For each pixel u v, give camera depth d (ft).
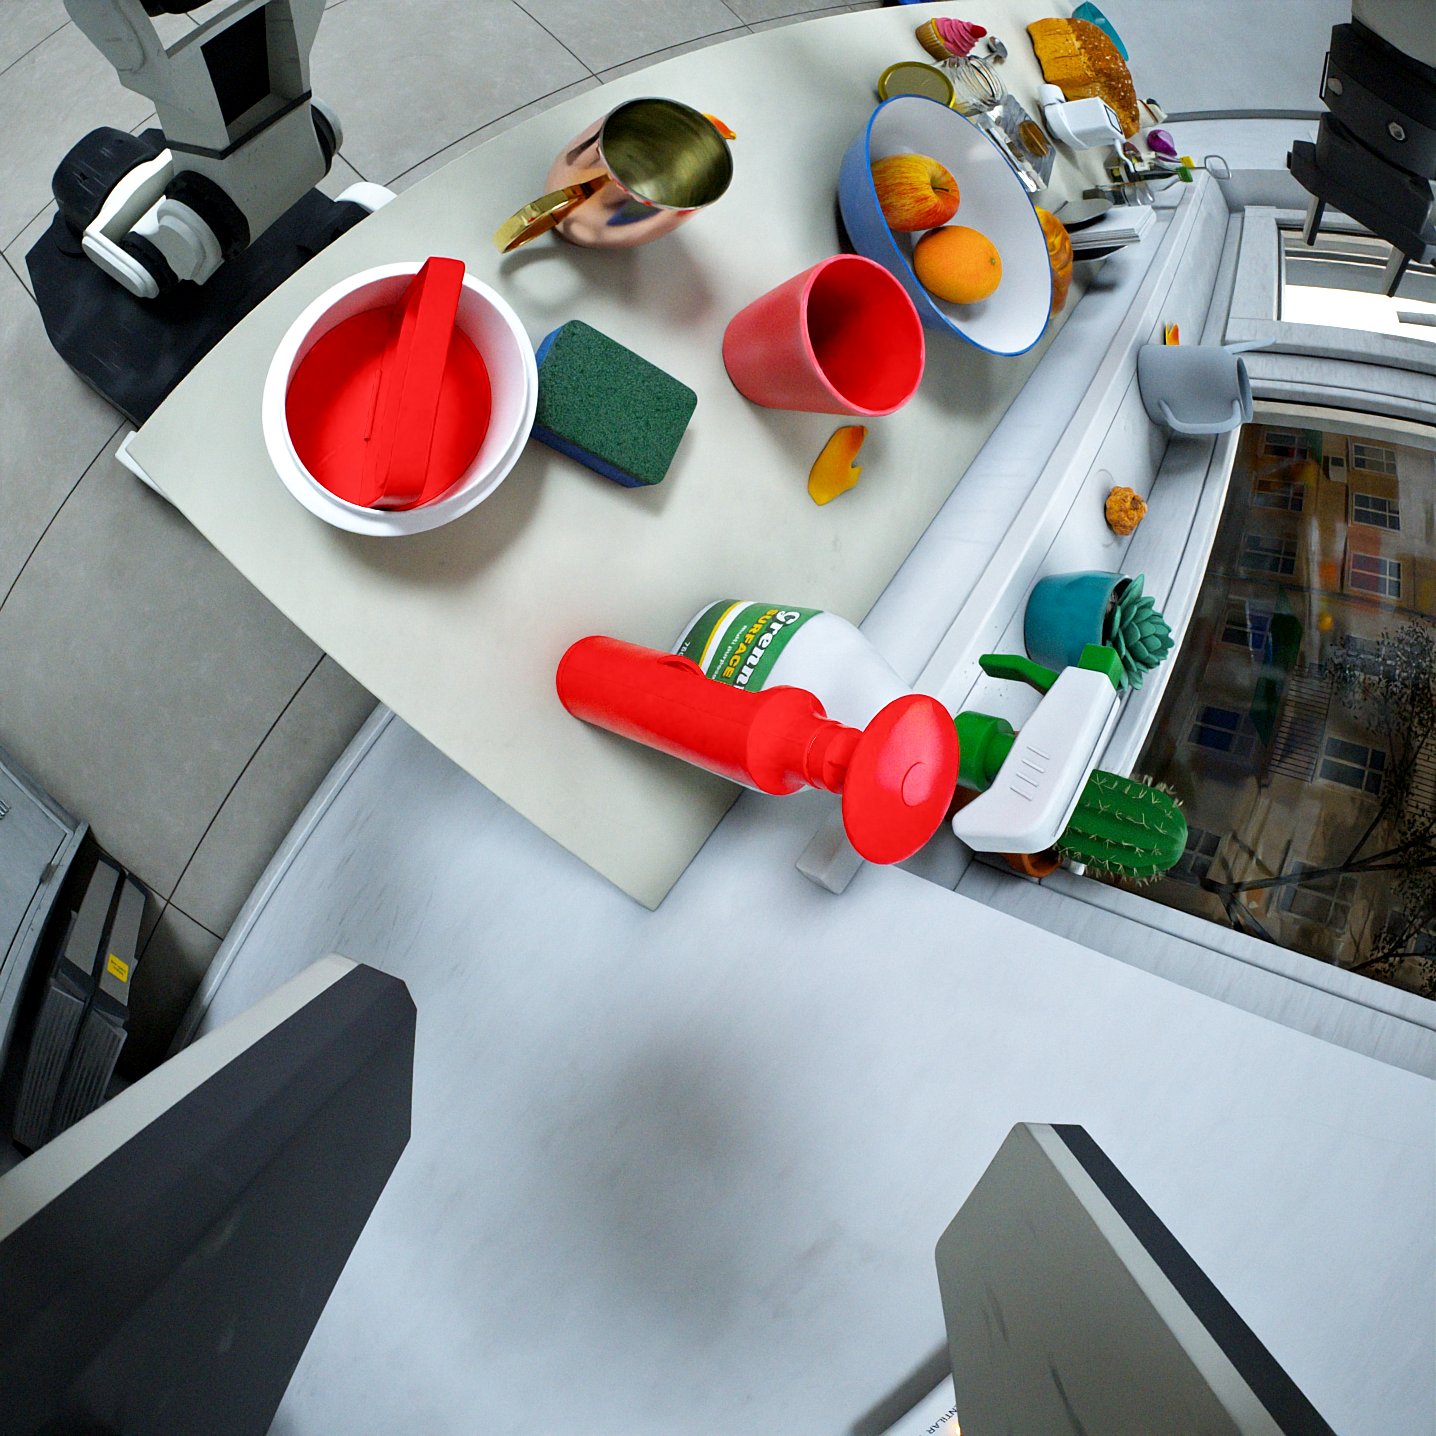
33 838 2.133
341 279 0.936
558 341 1.119
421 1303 1.203
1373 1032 0.777
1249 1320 0.450
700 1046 1.334
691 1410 0.788
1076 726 0.880
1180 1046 0.816
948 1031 1.073
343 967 0.173
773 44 1.249
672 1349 0.901
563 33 3.153
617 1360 0.922
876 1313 0.800
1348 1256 0.406
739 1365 0.828
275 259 2.396
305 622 1.070
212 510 0.920
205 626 3.157
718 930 1.500
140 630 2.900
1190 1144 0.710
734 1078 1.245
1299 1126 0.606
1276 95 2.464
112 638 2.790
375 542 1.116
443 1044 1.778
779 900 1.457
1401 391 1.362
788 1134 1.109
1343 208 0.647
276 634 3.436
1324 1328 0.348
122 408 2.183
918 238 1.665
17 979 1.387
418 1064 1.785
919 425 1.827
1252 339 1.916
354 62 2.425
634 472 1.269
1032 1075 0.939
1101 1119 0.825
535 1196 1.288
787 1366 0.792
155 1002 3.175
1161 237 2.277
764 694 0.962
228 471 0.920
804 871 1.370
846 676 1.176
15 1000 1.310
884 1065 1.099
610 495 1.363
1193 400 1.686
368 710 3.863
